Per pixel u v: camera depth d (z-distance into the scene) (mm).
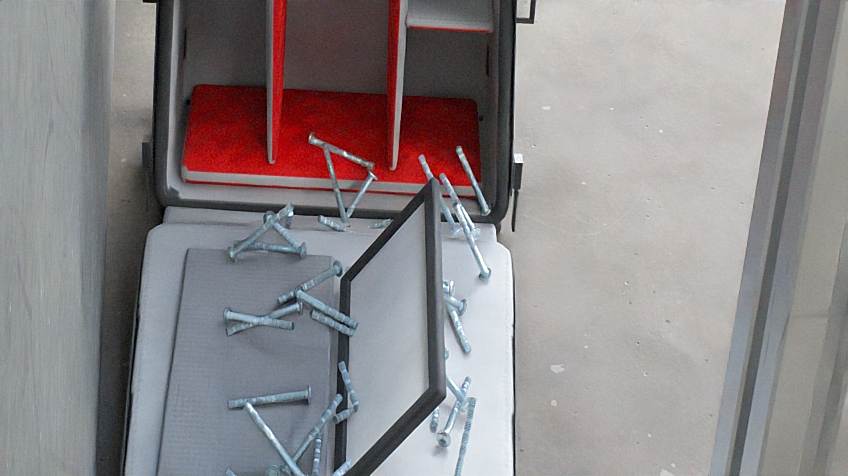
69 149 721
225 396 895
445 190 1044
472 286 981
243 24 1086
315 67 1099
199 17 1087
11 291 474
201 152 1047
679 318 1003
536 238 1053
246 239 974
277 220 969
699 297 1018
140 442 874
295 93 1099
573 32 1233
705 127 1152
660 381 962
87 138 855
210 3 1081
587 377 961
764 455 645
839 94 576
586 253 1044
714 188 1101
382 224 1027
